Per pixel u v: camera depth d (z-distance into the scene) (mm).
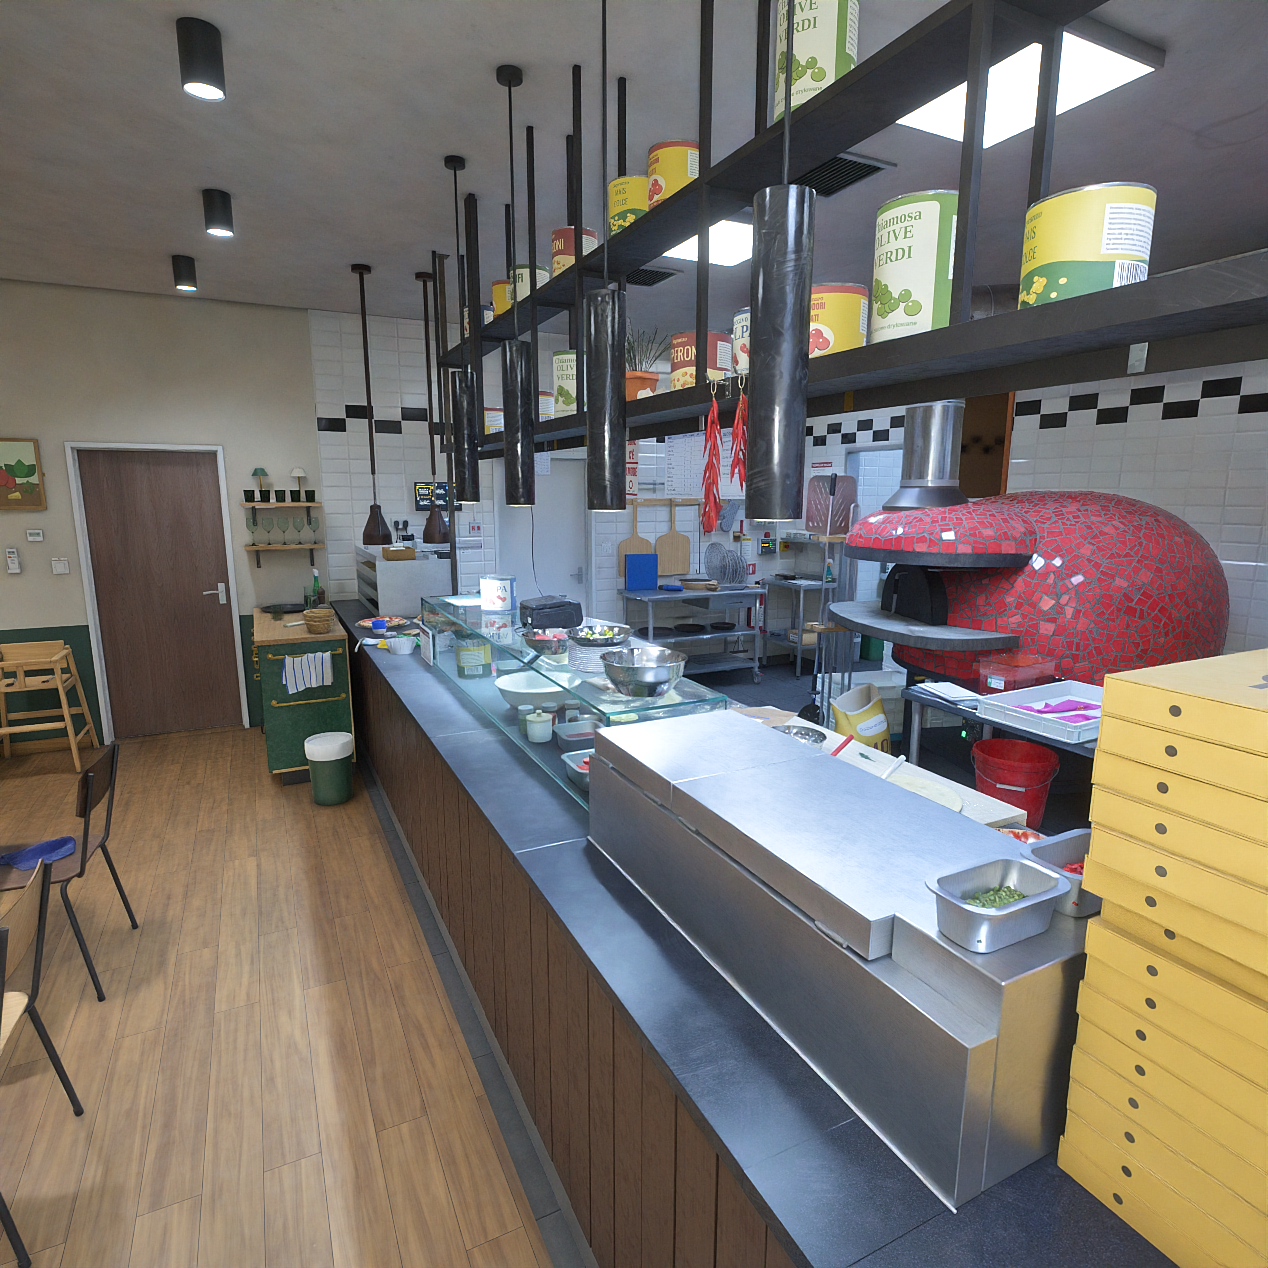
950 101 2421
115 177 3143
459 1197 1918
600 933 1450
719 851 1318
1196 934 768
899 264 1265
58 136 2779
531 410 2511
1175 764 765
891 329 1290
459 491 3158
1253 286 818
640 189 2133
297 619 5080
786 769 1535
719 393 1745
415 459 5919
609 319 1831
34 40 2185
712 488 1726
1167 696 765
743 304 5250
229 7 2033
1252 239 3873
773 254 1218
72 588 5078
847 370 1373
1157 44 2190
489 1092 2253
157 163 3007
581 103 2532
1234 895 726
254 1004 2636
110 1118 2156
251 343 5301
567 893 1594
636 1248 1437
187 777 4714
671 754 1620
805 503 7508
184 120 2656
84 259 4265
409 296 5059
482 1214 1873
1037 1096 933
